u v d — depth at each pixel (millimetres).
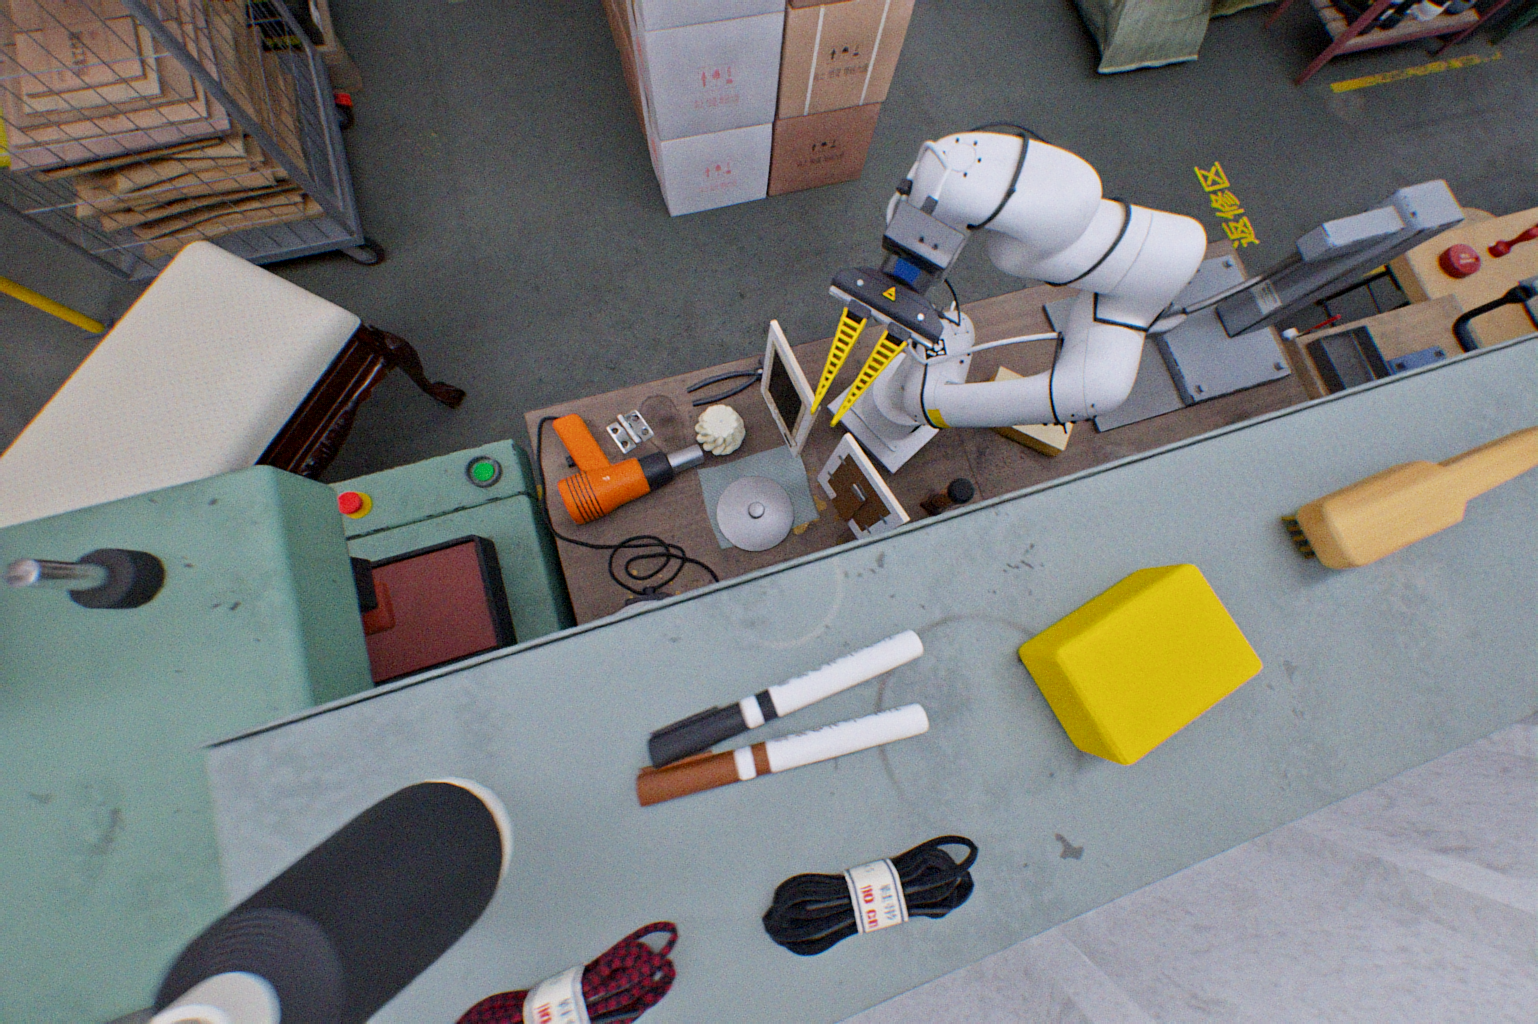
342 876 152
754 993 222
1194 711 226
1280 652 272
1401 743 268
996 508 273
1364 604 281
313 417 1272
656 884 227
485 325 1787
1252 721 264
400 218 1833
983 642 259
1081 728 236
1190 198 2154
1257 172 2211
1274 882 307
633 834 230
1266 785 258
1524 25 2529
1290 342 1100
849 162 1933
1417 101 2371
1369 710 270
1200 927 293
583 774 232
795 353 992
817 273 1937
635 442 916
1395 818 326
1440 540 293
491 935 218
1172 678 228
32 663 352
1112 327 548
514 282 1825
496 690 236
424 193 1859
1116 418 1012
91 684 353
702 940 224
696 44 1381
